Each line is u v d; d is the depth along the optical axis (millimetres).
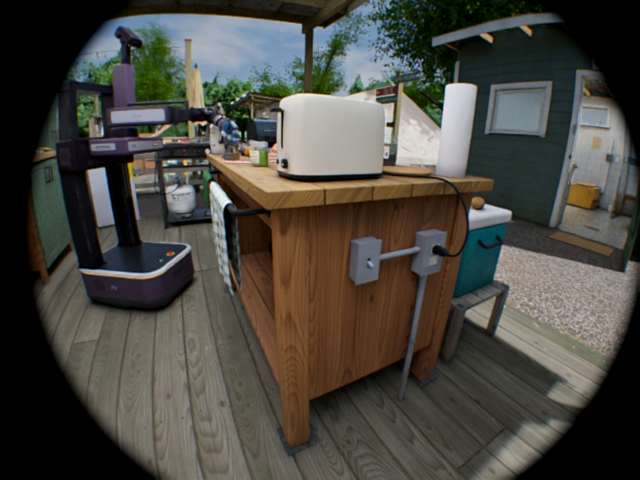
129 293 1379
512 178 3828
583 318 1493
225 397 982
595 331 1359
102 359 1070
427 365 1066
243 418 904
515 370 1138
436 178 736
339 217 646
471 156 4380
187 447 773
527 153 3585
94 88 1247
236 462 750
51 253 1661
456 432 870
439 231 806
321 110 576
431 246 782
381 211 707
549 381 1057
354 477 730
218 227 848
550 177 3360
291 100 579
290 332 663
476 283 1244
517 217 3836
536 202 3567
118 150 1245
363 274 685
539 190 3510
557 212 3325
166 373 1058
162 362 1113
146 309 1463
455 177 833
